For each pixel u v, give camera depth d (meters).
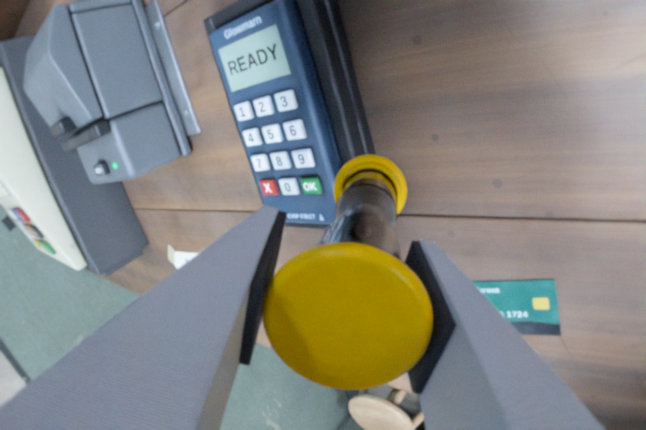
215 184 0.420
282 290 0.061
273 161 0.283
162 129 0.376
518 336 0.056
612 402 0.253
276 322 0.063
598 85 0.175
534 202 0.229
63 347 0.964
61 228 0.518
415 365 0.066
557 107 0.195
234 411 1.491
